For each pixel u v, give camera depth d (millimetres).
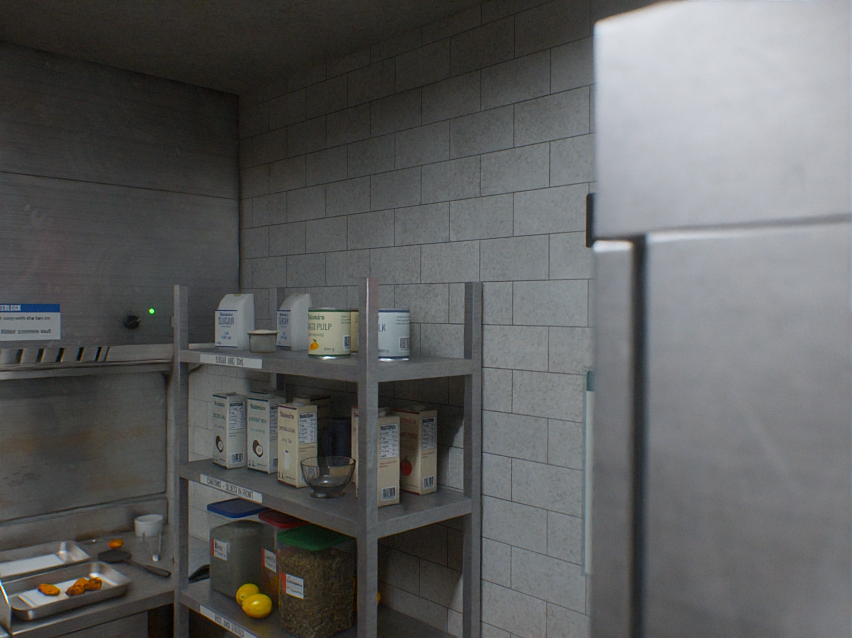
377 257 2035
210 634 2700
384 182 2012
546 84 1633
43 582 2240
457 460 1829
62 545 2556
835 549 532
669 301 620
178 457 2091
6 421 2528
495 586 1746
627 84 646
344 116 2132
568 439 1599
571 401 1593
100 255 2207
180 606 2099
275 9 1801
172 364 2843
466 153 1801
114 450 2784
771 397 562
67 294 2143
